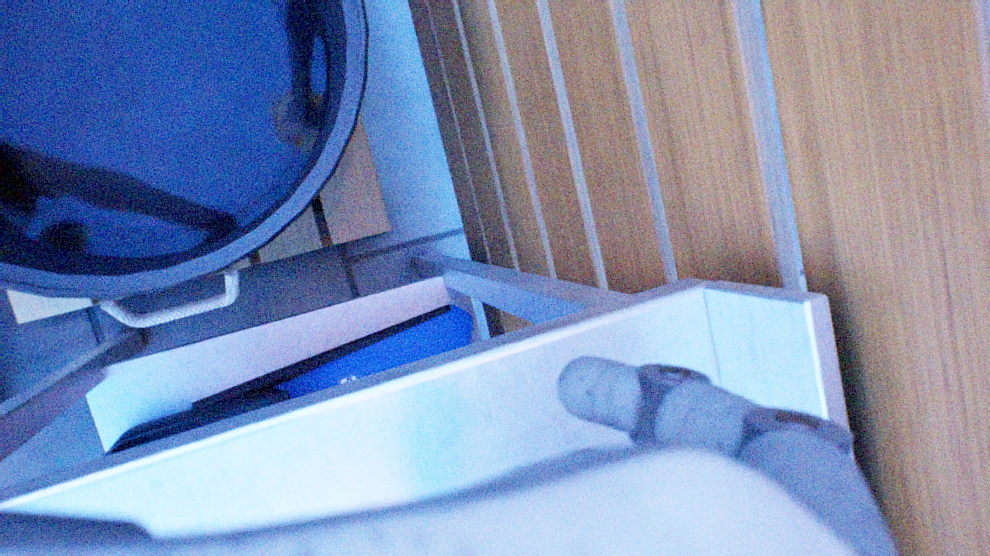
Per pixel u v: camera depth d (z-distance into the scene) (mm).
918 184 293
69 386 781
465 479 382
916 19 274
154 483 335
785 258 396
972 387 295
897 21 282
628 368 134
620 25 498
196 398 935
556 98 633
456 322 1026
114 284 673
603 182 585
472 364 378
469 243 1131
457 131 1014
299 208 698
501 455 387
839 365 370
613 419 132
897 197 305
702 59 411
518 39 682
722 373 420
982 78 256
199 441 342
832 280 357
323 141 761
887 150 304
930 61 273
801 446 93
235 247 703
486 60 794
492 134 849
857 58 306
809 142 347
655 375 128
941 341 304
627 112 514
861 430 367
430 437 374
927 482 334
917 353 318
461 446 380
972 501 312
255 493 349
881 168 309
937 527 336
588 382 134
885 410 347
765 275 409
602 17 511
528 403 389
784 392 365
